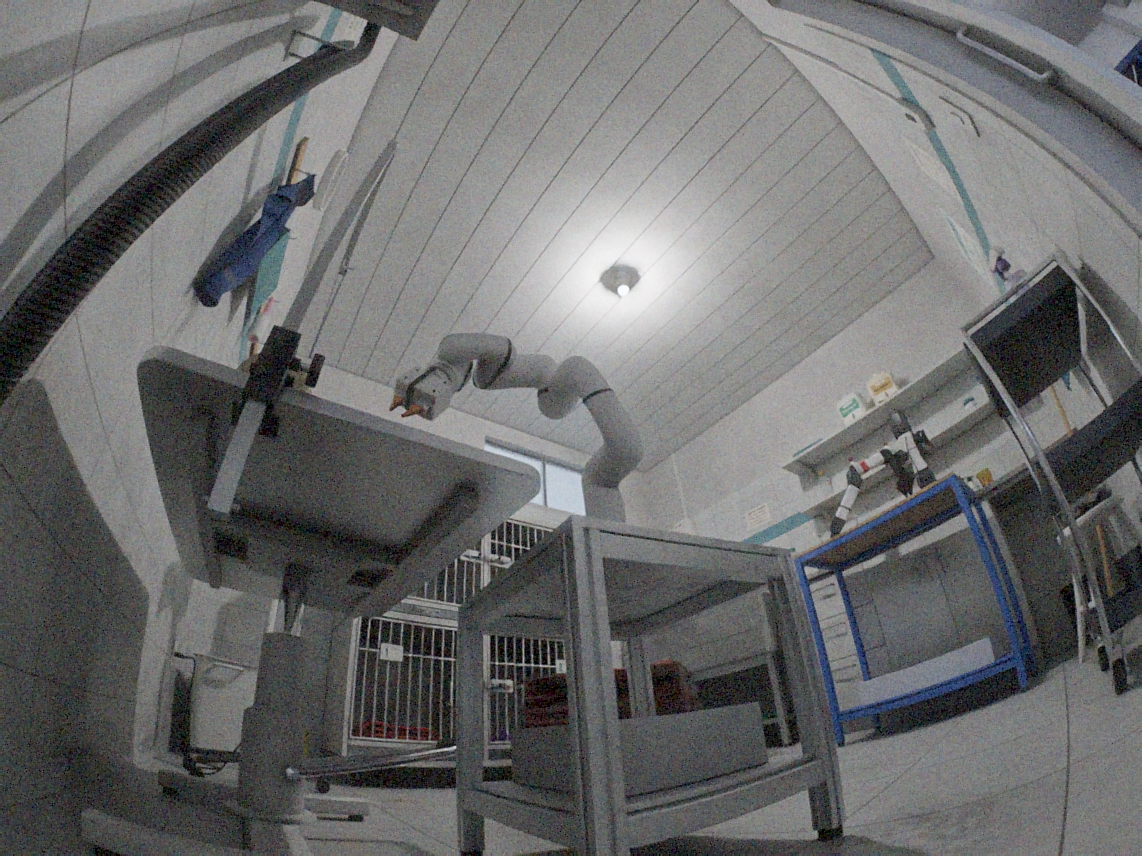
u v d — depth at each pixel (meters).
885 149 1.607
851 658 1.955
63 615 0.445
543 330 3.062
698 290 2.835
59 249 0.252
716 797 0.441
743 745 0.578
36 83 0.132
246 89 0.563
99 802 0.373
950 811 0.371
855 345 3.010
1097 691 0.438
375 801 1.185
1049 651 1.382
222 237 0.827
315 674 2.103
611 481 0.933
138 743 0.846
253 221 1.009
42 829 0.166
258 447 0.590
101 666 0.609
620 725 0.524
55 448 0.393
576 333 3.098
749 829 0.652
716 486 3.799
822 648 1.706
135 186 0.208
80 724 0.465
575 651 0.505
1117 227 0.342
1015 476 1.528
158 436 0.554
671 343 3.209
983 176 0.818
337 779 1.638
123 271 0.458
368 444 0.598
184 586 1.459
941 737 0.912
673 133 2.015
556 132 2.006
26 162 0.175
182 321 0.780
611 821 0.386
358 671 2.218
